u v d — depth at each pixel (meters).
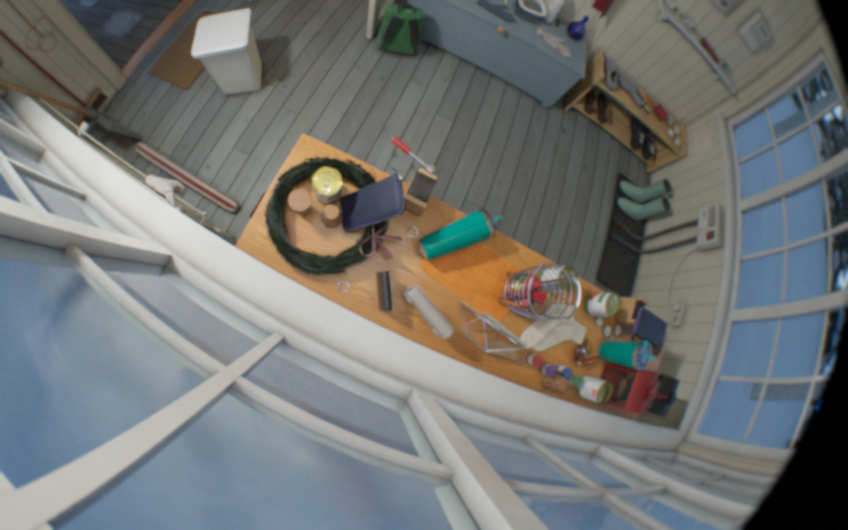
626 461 0.453
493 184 1.755
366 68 1.942
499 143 1.819
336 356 0.712
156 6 2.163
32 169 0.585
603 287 1.590
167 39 2.048
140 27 2.104
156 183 0.907
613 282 1.591
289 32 2.025
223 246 0.822
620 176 1.768
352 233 0.883
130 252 0.592
